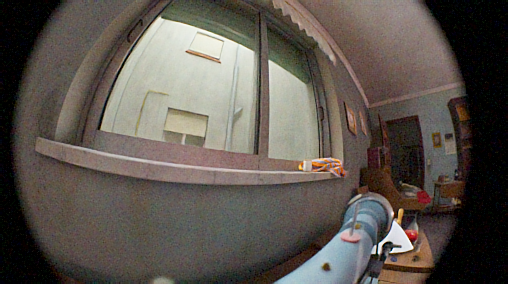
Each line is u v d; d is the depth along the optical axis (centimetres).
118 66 24.5
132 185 18.7
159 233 19.6
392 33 53.4
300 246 40.4
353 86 143.5
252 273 28.4
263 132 48.6
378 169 82.0
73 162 10.6
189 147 34.8
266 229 32.8
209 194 26.4
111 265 11.3
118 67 24.5
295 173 36.6
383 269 10.6
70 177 11.0
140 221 18.2
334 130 77.0
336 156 73.4
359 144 105.7
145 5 24.7
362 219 13.4
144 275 14.7
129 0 16.2
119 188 17.2
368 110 225.6
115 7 14.1
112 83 24.3
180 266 19.8
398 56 75.3
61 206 8.0
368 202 18.2
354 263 6.1
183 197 23.6
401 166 214.2
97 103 21.4
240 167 41.2
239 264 27.0
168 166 20.5
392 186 65.9
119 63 24.6
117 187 17.0
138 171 17.6
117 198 16.6
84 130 19.0
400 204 53.7
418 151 163.8
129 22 22.9
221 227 26.5
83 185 12.7
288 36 84.3
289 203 38.4
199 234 23.7
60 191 8.6
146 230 18.3
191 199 24.3
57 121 9.5
